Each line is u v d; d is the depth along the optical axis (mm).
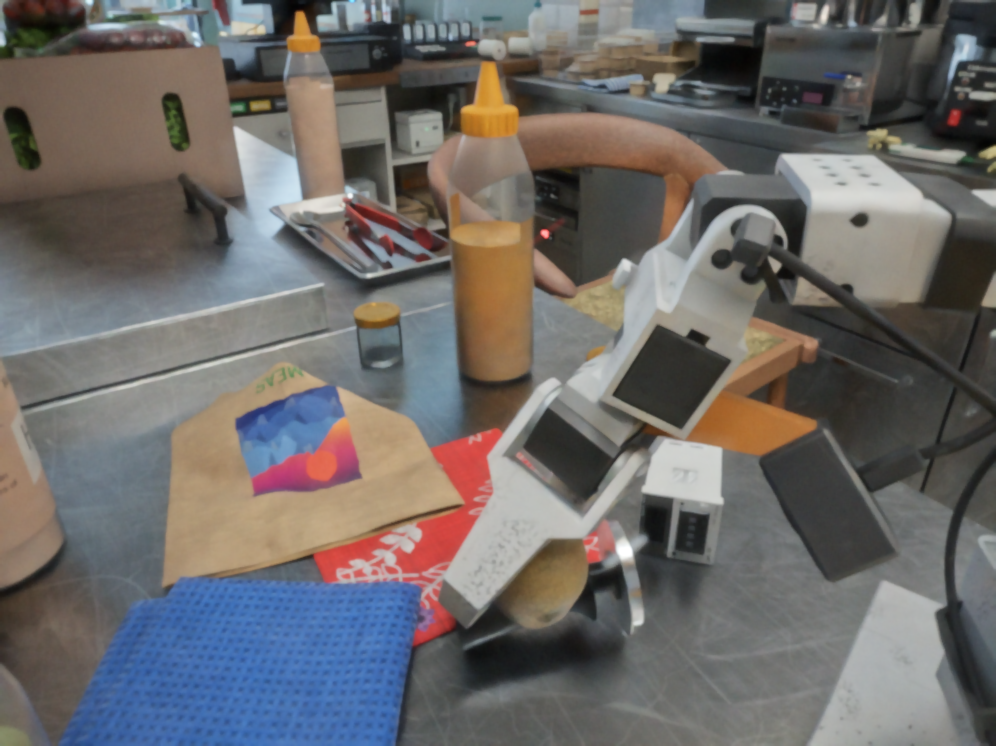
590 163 1702
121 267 801
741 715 367
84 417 625
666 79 2130
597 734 359
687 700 375
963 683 285
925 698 359
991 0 1412
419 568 459
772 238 192
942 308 206
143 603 425
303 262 957
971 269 199
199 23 7566
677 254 254
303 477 533
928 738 341
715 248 207
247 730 349
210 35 7795
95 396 660
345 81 2335
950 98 1492
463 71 2529
